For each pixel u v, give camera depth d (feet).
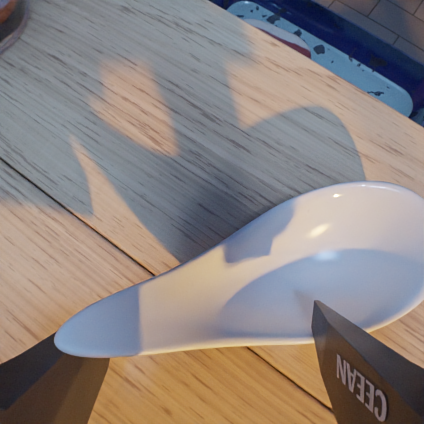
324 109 0.575
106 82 0.592
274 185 0.541
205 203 0.534
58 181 0.546
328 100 0.579
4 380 0.252
